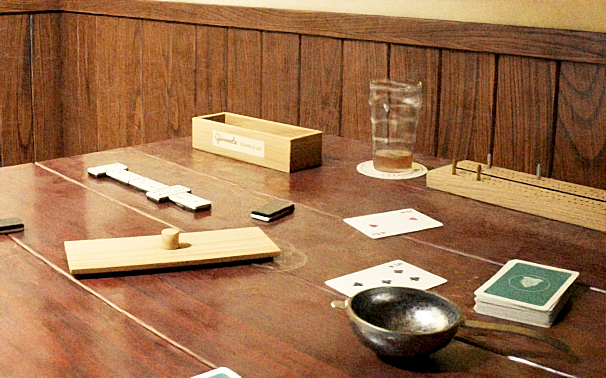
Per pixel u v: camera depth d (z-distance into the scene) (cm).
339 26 131.1
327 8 134.2
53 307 54.4
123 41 183.5
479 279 60.9
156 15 170.8
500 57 109.4
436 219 77.1
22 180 88.8
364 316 51.0
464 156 115.0
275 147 97.1
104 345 48.9
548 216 76.1
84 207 79.6
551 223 74.5
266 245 67.0
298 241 71.0
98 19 191.7
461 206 81.4
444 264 64.6
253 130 100.2
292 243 70.5
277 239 71.5
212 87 159.3
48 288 57.9
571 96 101.1
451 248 68.5
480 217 77.4
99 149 196.0
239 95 153.1
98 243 66.1
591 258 64.0
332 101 134.9
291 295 58.5
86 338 49.7
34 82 202.4
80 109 201.8
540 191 79.7
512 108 108.3
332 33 132.4
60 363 45.8
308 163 98.4
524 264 60.1
